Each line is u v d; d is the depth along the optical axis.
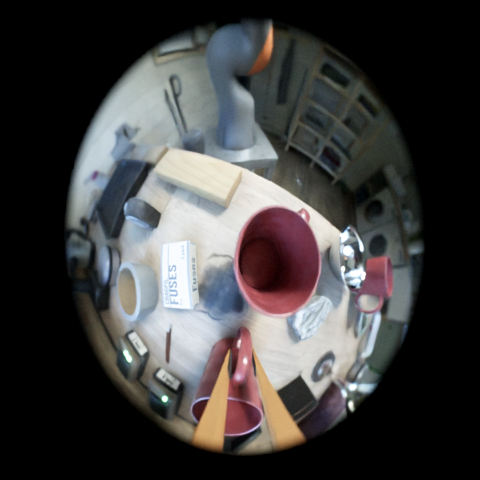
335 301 0.152
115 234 0.138
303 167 1.467
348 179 1.398
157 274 0.147
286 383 0.106
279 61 0.519
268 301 0.093
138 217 0.118
